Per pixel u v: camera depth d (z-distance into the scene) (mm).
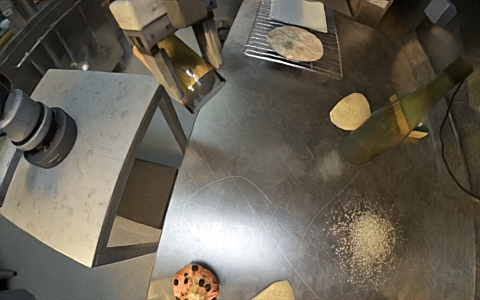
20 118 264
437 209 379
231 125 423
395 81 524
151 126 1411
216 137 411
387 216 369
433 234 355
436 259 333
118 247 457
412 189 395
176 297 264
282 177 389
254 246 340
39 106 317
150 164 1050
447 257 326
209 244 337
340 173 398
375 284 317
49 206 348
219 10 1593
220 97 447
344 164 406
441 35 428
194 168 385
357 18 677
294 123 434
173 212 353
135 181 1011
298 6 560
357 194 384
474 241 272
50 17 708
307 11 552
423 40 516
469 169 334
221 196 369
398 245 346
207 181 377
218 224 351
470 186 324
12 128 257
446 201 376
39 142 320
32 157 340
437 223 365
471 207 301
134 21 136
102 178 383
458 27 354
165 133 1397
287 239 347
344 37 579
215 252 333
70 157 393
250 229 351
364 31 614
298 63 506
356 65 528
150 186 1008
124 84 473
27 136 295
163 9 146
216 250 334
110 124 429
